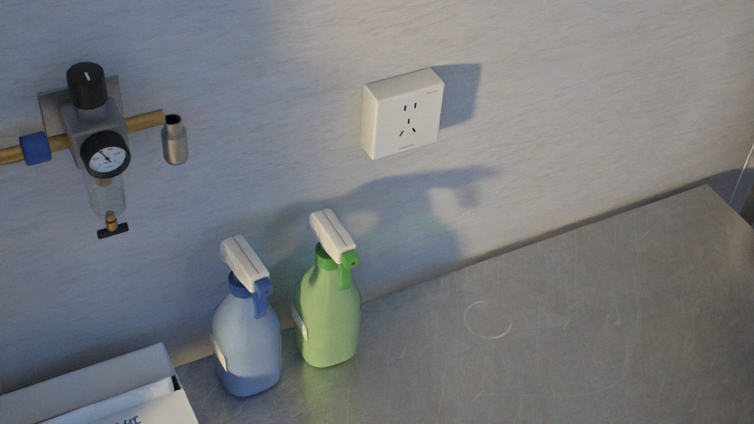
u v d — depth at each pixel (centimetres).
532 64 122.1
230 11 96.8
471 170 130.4
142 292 117.1
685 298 137.9
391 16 106.6
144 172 105.2
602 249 143.5
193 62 98.8
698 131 149.2
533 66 122.4
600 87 131.3
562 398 124.8
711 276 141.1
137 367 115.6
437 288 136.3
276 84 105.6
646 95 137.2
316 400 122.3
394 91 110.5
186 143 98.7
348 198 122.9
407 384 124.9
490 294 136.2
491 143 128.6
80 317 115.2
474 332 131.4
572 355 129.7
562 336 131.8
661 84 137.1
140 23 93.1
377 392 123.7
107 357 121.9
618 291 138.0
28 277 107.5
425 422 121.1
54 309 112.4
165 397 113.0
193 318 124.4
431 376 126.0
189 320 124.3
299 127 111.2
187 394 121.8
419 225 133.0
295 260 126.0
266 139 110.1
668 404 125.2
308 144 113.6
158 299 119.2
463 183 131.4
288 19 100.7
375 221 128.2
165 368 115.8
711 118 148.5
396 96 110.0
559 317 134.1
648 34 128.6
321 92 109.2
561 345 130.7
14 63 89.9
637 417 123.5
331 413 121.2
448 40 112.9
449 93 118.7
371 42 107.8
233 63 101.1
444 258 140.7
